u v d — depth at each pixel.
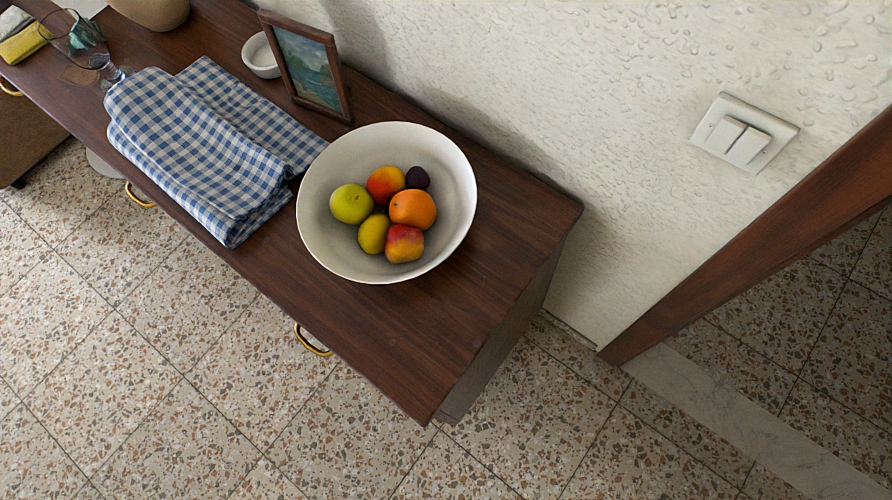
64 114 1.015
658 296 0.979
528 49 0.648
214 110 0.972
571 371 1.551
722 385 1.502
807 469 1.399
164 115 0.910
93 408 1.617
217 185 0.868
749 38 0.447
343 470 1.488
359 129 0.842
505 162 0.893
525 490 1.431
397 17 0.785
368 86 0.985
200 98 0.979
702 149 0.591
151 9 1.002
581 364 1.557
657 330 1.085
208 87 0.997
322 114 0.966
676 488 1.405
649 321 1.074
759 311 1.580
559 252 1.030
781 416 1.457
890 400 1.452
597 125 0.681
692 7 0.458
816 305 1.574
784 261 0.642
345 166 0.861
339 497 1.460
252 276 0.843
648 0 0.481
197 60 1.024
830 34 0.402
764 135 0.501
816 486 1.382
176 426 1.575
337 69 0.828
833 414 1.449
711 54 0.484
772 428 1.446
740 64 0.473
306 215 0.800
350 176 0.868
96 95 1.029
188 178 0.870
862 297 1.573
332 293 0.820
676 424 1.469
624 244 0.899
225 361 1.645
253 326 1.686
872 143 0.438
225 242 0.834
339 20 0.916
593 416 1.495
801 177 0.532
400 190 0.820
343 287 0.823
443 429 1.512
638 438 1.462
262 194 0.869
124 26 1.103
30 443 1.588
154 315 1.728
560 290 1.327
